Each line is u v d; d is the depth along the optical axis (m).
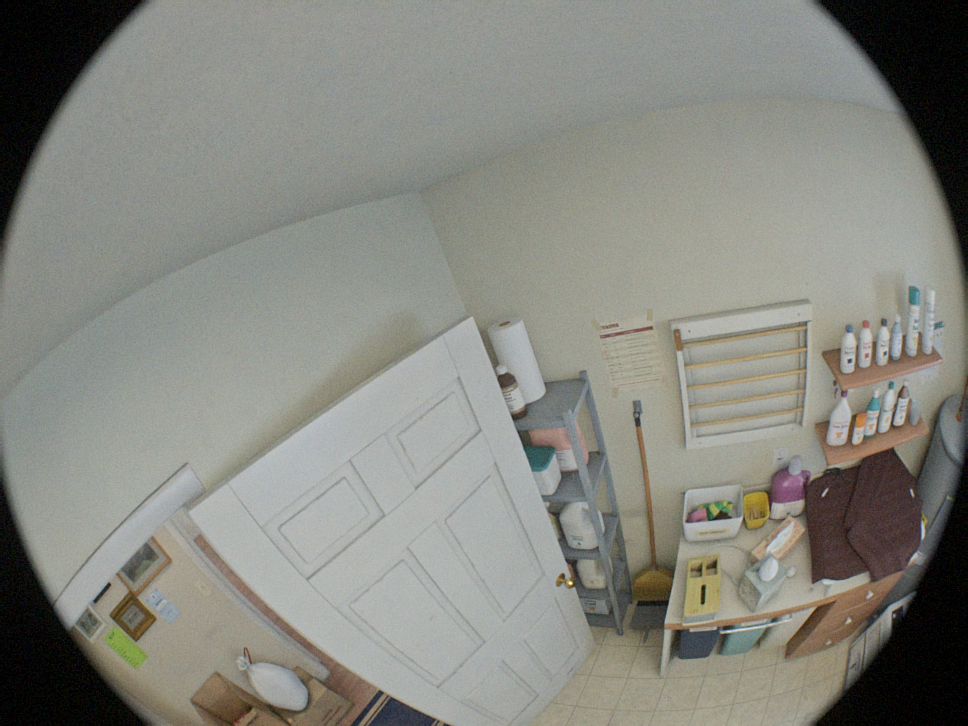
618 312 1.235
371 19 0.178
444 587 0.948
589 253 1.186
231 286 0.709
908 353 0.572
